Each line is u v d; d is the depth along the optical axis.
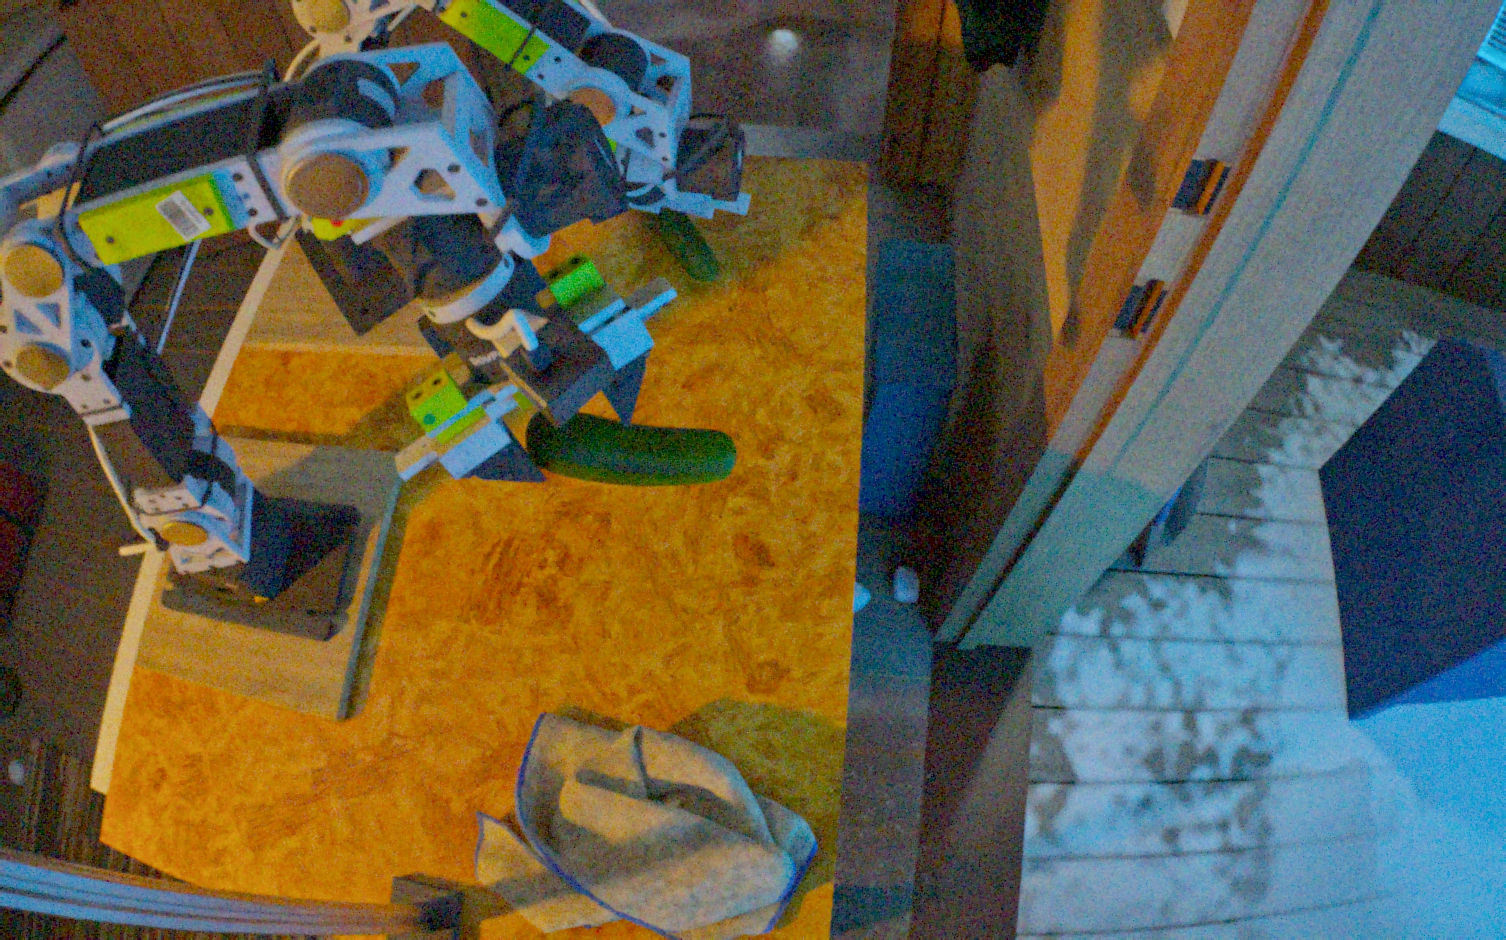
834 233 0.903
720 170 0.685
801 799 0.632
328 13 0.547
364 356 0.836
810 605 0.709
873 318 1.410
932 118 1.876
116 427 0.442
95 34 1.305
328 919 0.416
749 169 0.953
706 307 0.856
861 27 2.411
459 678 0.678
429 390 0.474
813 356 0.827
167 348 1.870
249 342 0.833
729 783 0.599
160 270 2.010
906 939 1.262
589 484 0.764
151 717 0.645
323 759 0.639
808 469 0.769
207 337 1.880
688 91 0.685
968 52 1.116
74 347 0.374
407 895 0.576
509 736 0.655
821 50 2.345
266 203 0.350
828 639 0.695
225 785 0.620
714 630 0.699
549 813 0.619
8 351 0.357
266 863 0.589
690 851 0.576
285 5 1.467
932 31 1.640
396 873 0.595
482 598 0.712
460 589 0.716
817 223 0.910
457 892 0.581
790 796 0.634
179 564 0.605
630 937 0.579
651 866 0.571
